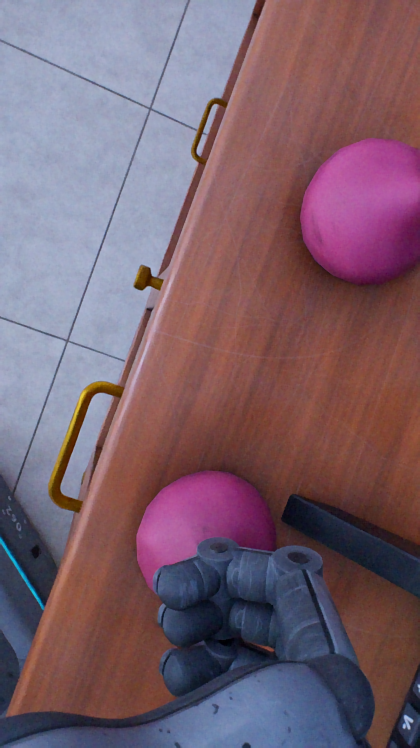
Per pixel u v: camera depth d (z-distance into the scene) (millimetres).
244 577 160
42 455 900
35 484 903
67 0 826
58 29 829
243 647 175
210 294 255
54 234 863
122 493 259
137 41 852
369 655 294
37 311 872
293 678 108
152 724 96
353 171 214
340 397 273
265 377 265
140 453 258
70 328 884
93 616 263
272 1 246
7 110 829
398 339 275
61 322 880
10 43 819
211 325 257
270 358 264
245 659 171
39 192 851
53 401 893
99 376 902
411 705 237
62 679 264
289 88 251
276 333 263
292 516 272
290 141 253
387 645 295
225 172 250
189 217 254
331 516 261
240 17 875
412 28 258
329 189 219
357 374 273
